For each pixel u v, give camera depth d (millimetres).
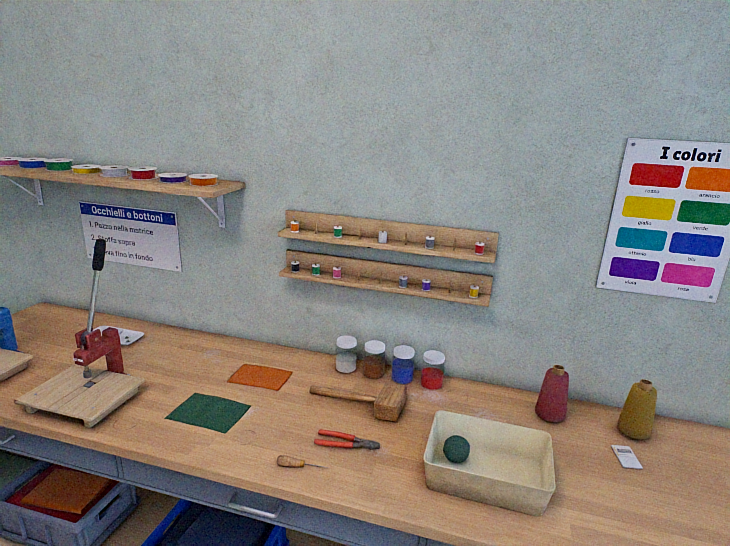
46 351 1763
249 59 1555
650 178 1345
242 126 1633
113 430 1379
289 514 1266
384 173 1550
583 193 1408
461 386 1652
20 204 2008
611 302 1483
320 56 1491
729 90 1241
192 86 1637
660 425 1498
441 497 1196
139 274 1954
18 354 1649
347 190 1602
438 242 1560
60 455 1449
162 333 1919
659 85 1277
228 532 1722
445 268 1594
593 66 1304
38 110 1838
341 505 1166
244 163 1674
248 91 1589
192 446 1330
